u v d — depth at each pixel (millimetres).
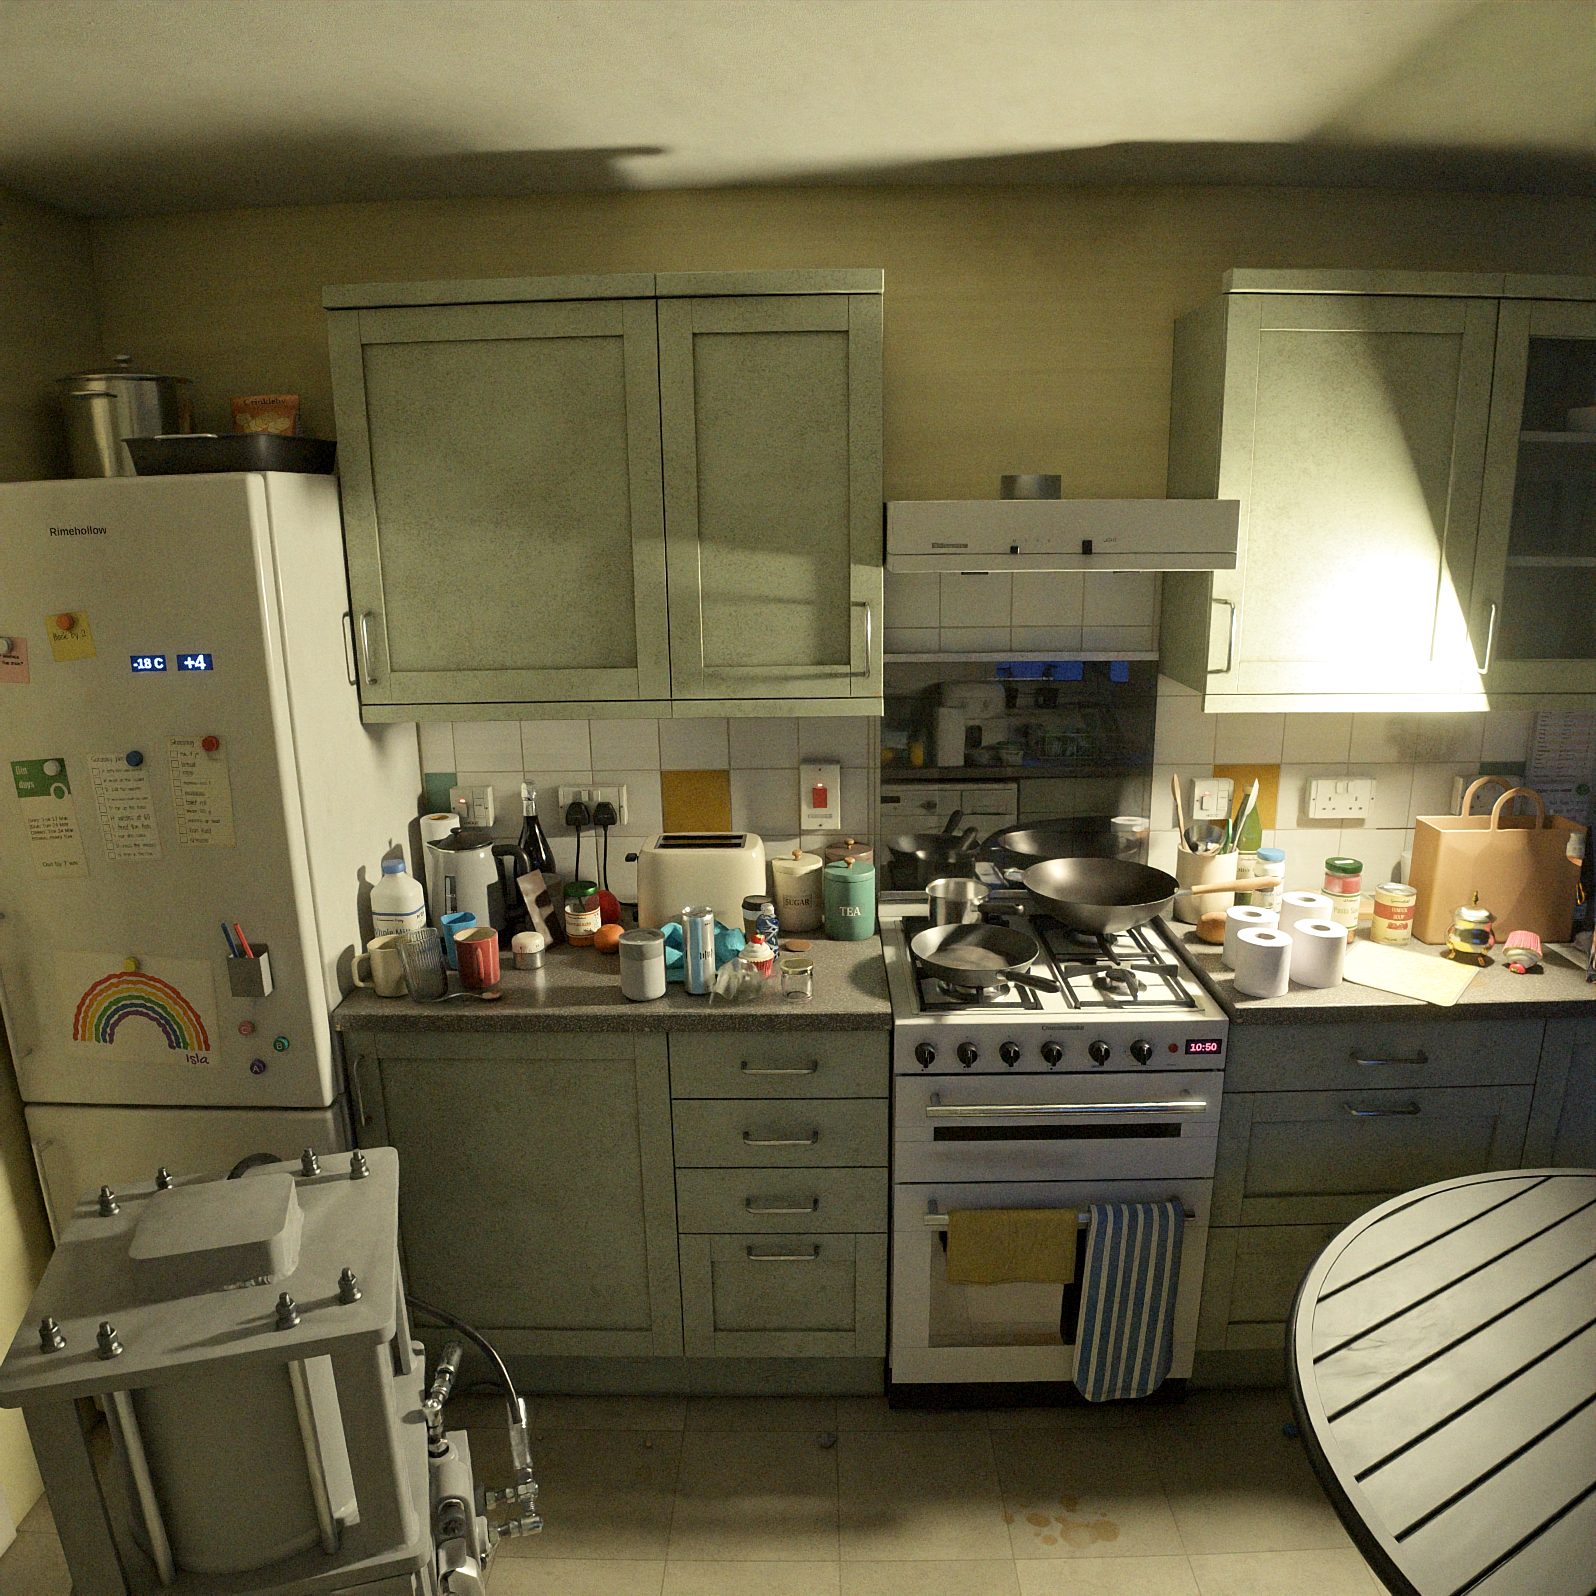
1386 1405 1333
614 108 1769
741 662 2167
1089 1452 2172
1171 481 2339
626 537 2113
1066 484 2375
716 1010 2037
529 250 2275
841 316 2005
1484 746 2491
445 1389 1689
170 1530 1374
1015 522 1951
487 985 2143
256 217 2263
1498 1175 1792
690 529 2100
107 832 1907
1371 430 2044
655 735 2513
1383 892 2261
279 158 1947
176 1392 1313
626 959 2055
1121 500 1939
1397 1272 1575
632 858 2390
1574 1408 1308
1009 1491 2087
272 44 1462
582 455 2077
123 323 2316
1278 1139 2112
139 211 2228
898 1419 2270
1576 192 2188
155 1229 1411
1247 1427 2217
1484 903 2246
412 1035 2075
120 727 1863
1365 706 2162
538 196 2250
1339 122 1830
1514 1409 1314
